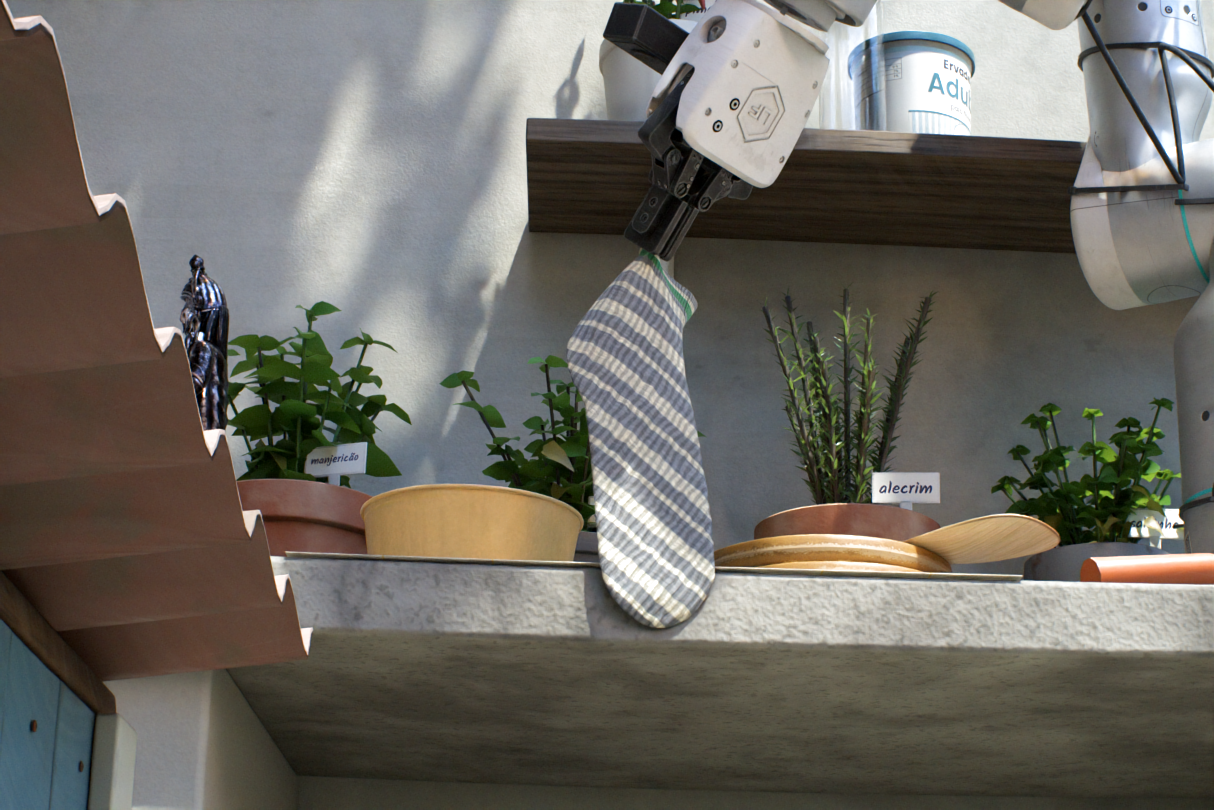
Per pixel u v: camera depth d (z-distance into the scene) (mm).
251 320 1955
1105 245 1679
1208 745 1603
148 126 2017
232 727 1447
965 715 1508
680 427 1379
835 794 1827
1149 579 1398
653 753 1664
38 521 818
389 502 1422
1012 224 1938
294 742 1670
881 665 1368
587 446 1722
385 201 1997
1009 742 1597
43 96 531
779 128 1416
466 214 1994
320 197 1997
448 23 2060
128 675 1025
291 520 1661
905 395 1947
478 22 2061
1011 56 2065
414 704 1518
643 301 1408
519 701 1497
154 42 2047
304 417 1710
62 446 731
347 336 1952
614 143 1813
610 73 1897
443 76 2041
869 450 1744
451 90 2036
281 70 2040
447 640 1336
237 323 1954
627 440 1369
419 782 1821
